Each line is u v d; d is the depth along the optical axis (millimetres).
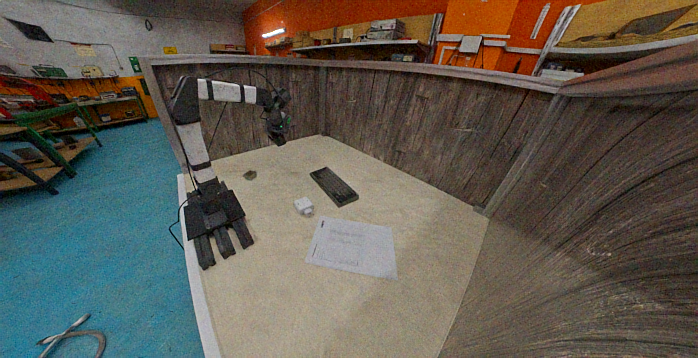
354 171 1008
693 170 116
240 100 528
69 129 3091
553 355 124
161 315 870
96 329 763
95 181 1865
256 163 1022
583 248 157
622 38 733
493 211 693
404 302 433
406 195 839
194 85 400
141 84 3948
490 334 224
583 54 796
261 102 580
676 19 712
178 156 850
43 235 1185
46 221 1301
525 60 1182
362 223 670
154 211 1557
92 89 3358
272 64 1008
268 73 1017
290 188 834
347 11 2247
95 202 1562
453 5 1260
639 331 95
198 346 783
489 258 437
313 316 398
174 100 405
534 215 319
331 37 2586
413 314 408
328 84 1275
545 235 242
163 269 1103
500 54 1205
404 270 512
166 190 1843
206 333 345
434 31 1567
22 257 1037
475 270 489
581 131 284
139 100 4101
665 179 124
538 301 177
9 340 727
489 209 711
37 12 2618
